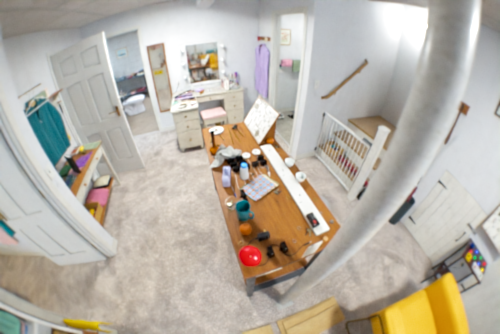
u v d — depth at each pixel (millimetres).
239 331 1083
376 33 1703
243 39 2815
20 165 667
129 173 2523
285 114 3928
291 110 4087
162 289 1329
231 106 3135
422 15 1231
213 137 1362
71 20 1148
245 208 1014
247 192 1134
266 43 2648
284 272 1284
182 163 2692
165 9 2091
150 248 1645
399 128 242
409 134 217
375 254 1504
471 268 565
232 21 2551
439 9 90
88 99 1712
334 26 1568
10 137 502
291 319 1121
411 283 1145
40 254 1222
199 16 2345
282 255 823
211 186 2337
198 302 1270
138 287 1306
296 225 952
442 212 1166
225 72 3128
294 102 3985
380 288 1212
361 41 1752
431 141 188
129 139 2251
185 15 2265
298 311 1194
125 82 5230
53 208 984
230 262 1581
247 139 1600
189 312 1192
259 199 1092
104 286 1234
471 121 760
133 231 1780
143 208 2039
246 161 1324
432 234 1275
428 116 177
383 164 290
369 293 1203
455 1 60
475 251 648
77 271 1270
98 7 1197
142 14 2009
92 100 1743
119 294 1210
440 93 148
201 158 2777
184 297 1295
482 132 662
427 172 1349
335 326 1035
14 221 711
